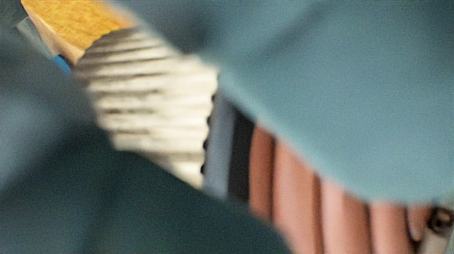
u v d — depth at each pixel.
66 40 0.236
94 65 0.127
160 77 0.117
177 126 0.112
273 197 0.110
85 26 0.237
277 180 0.109
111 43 0.131
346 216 0.110
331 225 0.110
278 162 0.110
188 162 0.110
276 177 0.110
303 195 0.109
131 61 0.124
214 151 0.106
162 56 0.122
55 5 0.251
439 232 0.118
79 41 0.233
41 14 0.250
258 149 0.108
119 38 0.132
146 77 0.119
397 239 0.115
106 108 0.120
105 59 0.127
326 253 0.113
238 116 0.106
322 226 0.111
